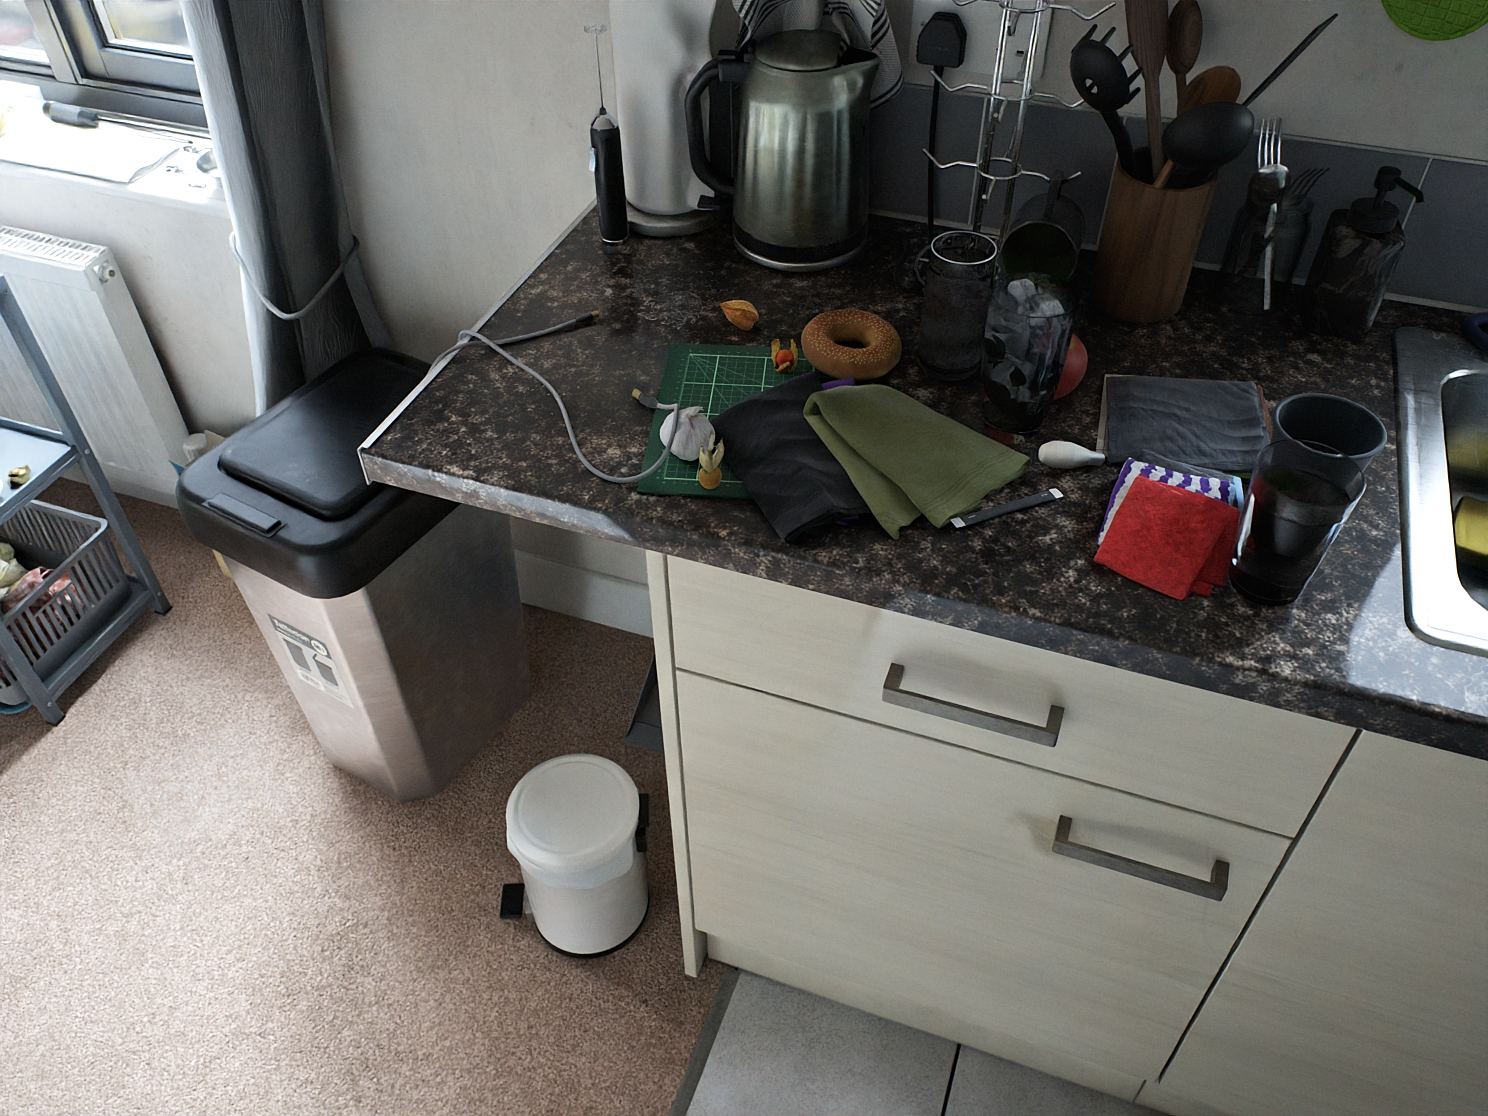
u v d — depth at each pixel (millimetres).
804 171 1272
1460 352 1229
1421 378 1197
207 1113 1577
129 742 2019
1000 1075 1602
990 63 1291
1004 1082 1596
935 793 1212
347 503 1510
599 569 2124
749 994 1688
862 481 1055
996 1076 1602
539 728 2032
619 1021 1661
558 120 1538
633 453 1128
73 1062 1628
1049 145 1330
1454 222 1236
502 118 1565
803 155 1260
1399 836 1022
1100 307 1293
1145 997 1329
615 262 1381
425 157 1651
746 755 1285
